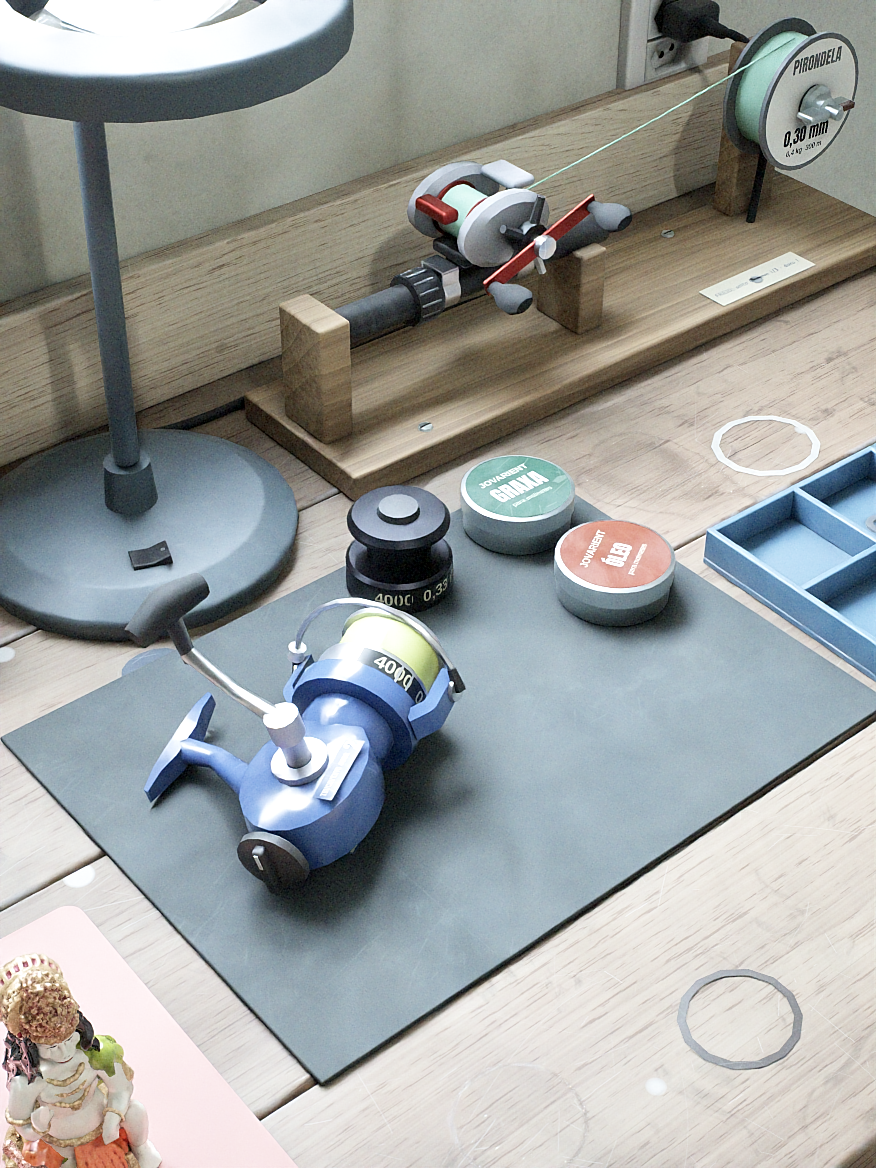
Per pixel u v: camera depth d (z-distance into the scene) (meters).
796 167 1.160
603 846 0.779
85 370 1.011
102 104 0.532
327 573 0.934
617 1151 0.664
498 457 0.968
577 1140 0.668
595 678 0.865
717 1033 0.706
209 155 1.017
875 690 0.863
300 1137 0.668
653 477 1.002
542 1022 0.710
